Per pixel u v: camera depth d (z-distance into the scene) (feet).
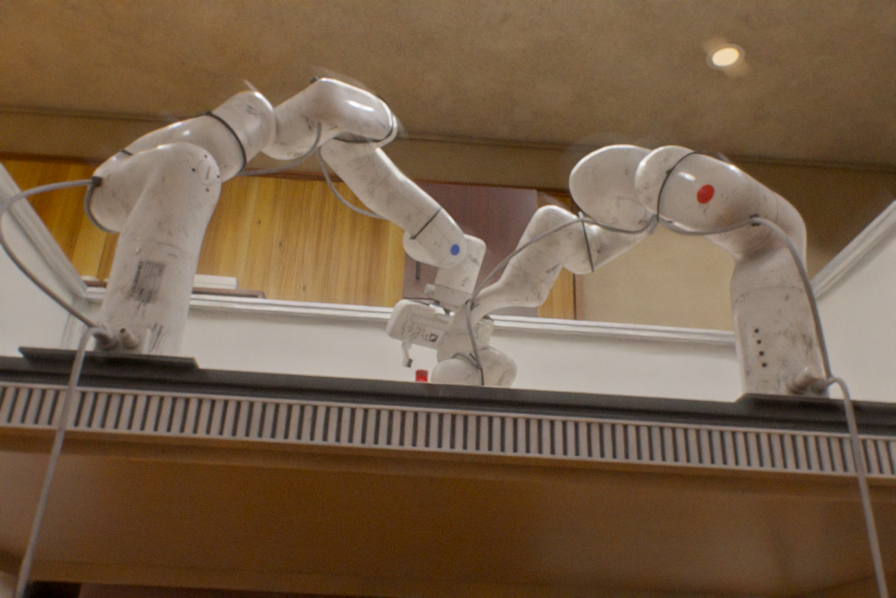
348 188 10.061
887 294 5.557
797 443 2.779
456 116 10.163
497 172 10.360
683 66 9.223
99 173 3.469
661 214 3.627
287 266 9.539
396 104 10.000
